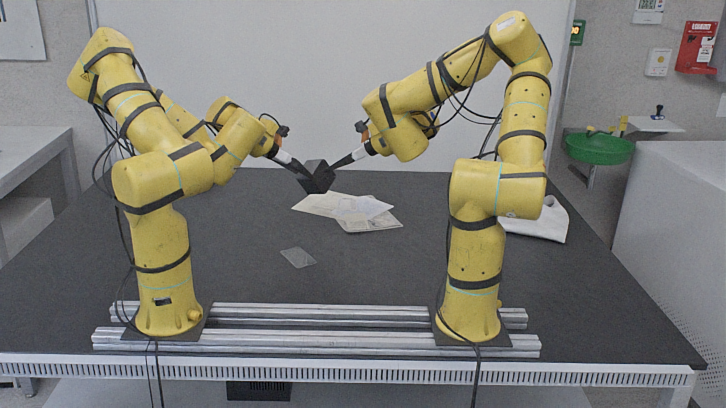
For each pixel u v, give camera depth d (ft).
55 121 8.679
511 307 5.295
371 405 6.615
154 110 4.471
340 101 8.047
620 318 5.181
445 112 8.121
